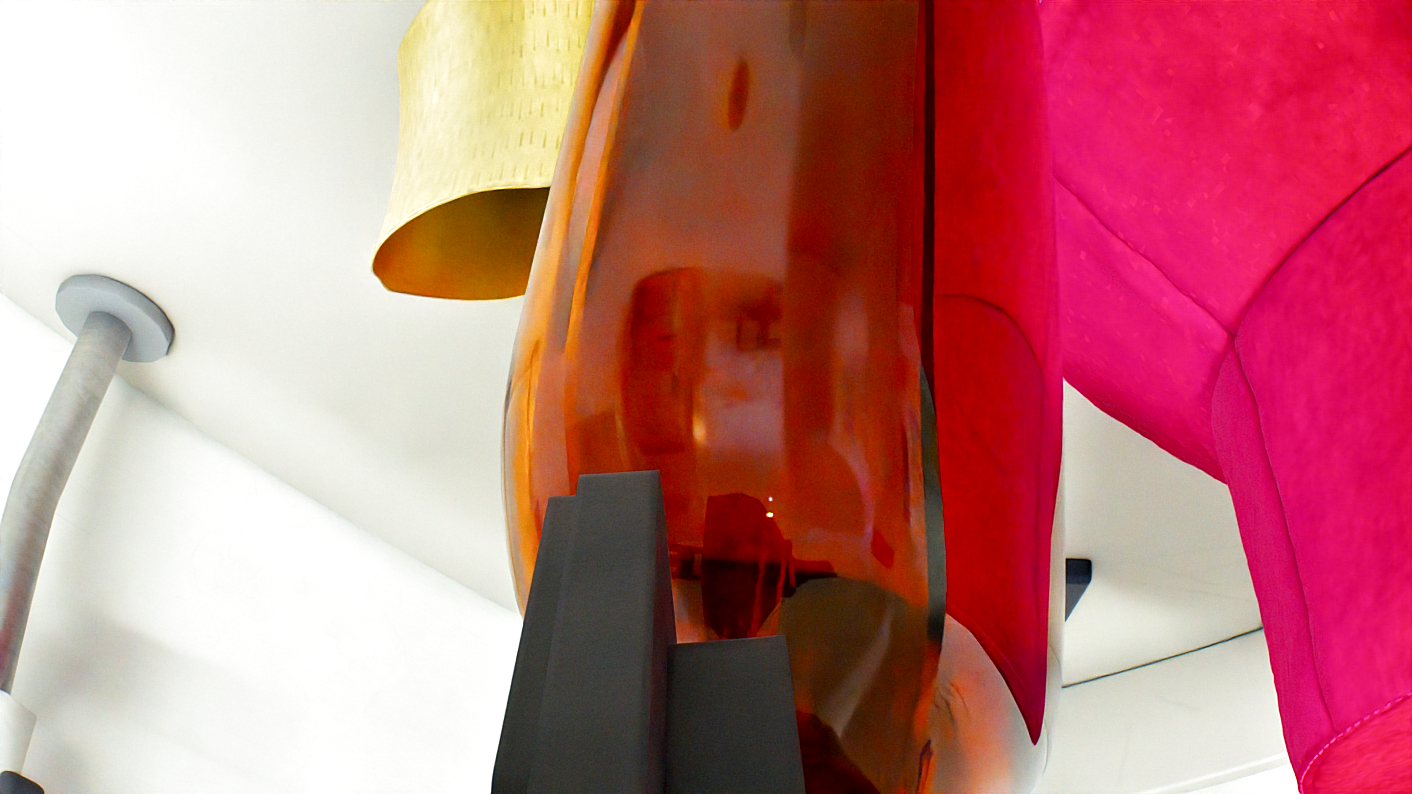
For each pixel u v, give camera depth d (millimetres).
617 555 78
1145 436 360
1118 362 307
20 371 415
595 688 63
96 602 395
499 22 290
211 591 430
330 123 338
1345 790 220
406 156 291
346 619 464
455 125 281
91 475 417
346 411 428
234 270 385
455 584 508
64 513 403
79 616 388
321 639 452
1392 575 192
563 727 59
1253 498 249
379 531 484
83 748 363
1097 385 341
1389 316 214
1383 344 213
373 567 485
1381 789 223
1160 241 271
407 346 397
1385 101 225
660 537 85
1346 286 225
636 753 57
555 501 89
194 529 437
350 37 317
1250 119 246
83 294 397
